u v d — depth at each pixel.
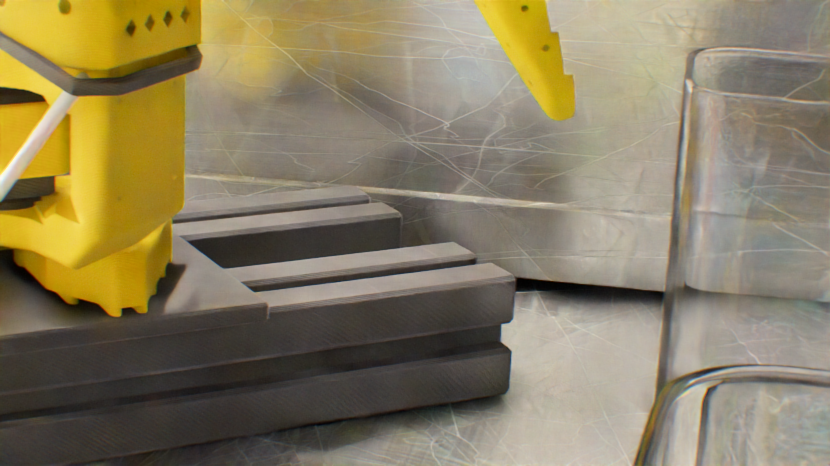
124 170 0.437
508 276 0.538
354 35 0.645
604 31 0.628
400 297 0.519
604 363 0.581
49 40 0.418
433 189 0.656
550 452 0.508
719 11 0.618
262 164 0.665
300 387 0.511
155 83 0.435
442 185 0.655
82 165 0.431
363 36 0.644
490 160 0.649
